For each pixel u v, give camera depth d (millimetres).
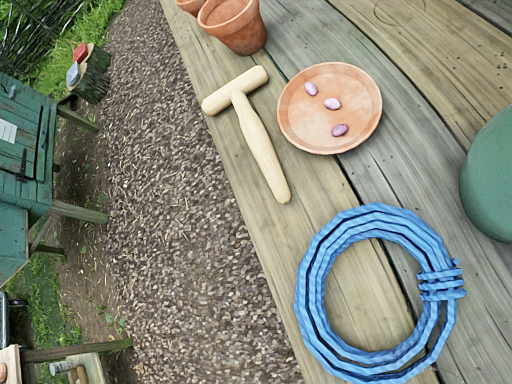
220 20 431
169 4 643
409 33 322
